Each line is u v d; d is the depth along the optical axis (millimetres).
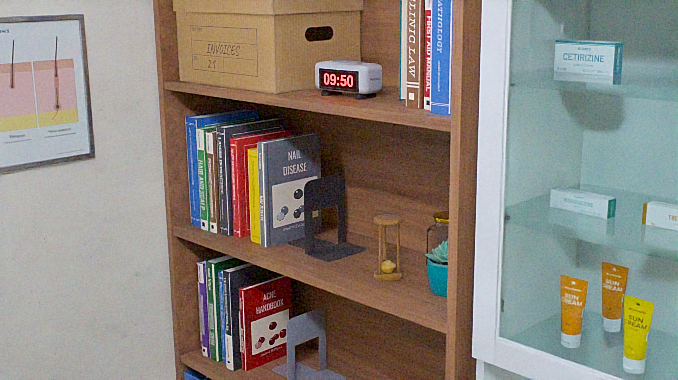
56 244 1911
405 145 1855
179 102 2037
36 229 1872
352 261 1815
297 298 2224
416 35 1485
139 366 2123
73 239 1938
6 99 1771
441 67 1436
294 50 1757
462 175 1406
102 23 1901
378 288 1655
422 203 1849
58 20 1817
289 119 2121
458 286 1450
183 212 2098
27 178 1838
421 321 1526
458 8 1342
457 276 1443
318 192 1859
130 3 1941
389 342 2001
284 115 2133
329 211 2073
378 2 1839
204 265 2091
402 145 1861
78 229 1943
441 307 1556
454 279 1447
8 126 1783
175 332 2153
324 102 1614
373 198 1955
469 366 1514
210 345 2131
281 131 2047
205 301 2113
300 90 1787
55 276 1922
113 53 1932
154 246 2096
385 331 2004
